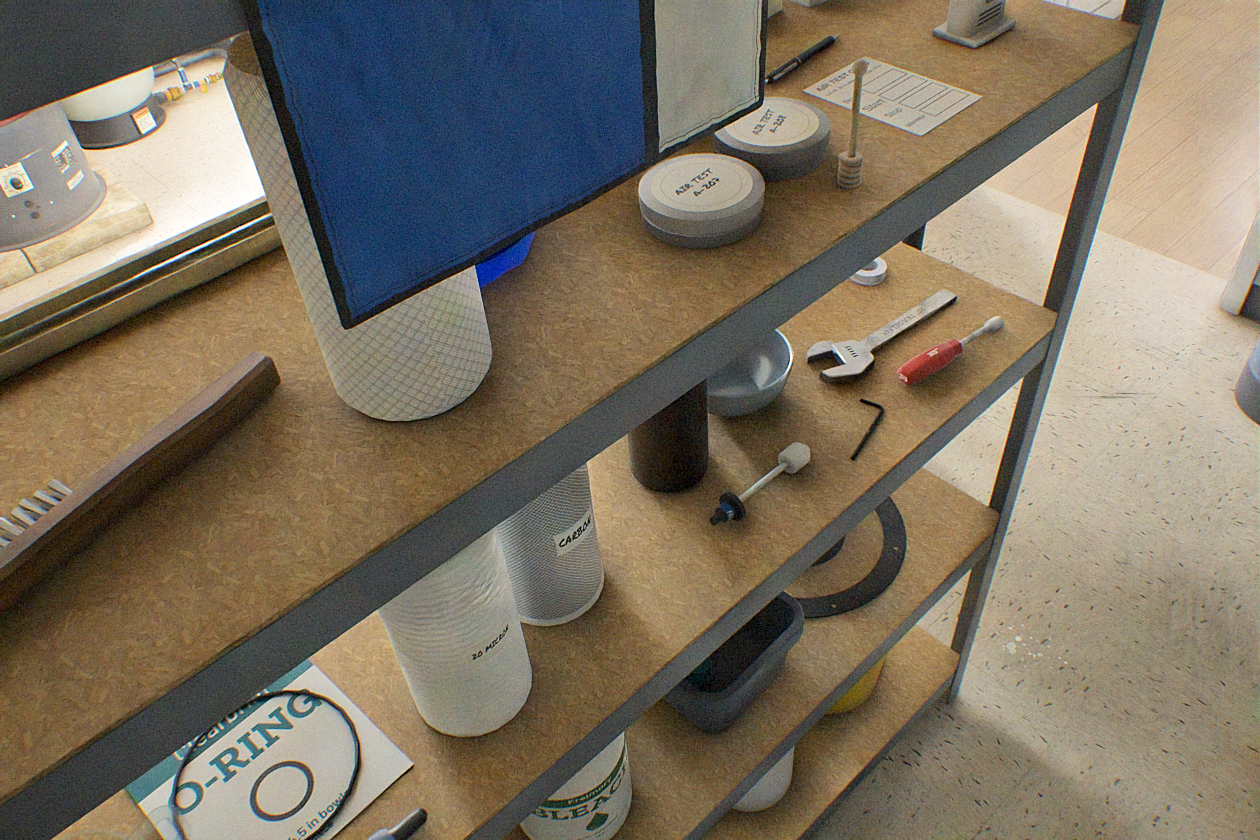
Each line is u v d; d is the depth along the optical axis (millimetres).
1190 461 2339
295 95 435
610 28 539
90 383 746
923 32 1083
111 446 695
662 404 756
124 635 580
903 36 1079
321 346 669
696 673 1384
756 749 1339
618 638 1005
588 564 993
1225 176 3181
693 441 1094
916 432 1184
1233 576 2104
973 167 924
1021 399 1447
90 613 593
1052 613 2068
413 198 504
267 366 707
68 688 556
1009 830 1757
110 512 633
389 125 474
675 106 606
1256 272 2601
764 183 832
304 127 445
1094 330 2692
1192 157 3273
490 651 863
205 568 612
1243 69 3676
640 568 1066
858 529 1595
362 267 504
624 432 739
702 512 1116
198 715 578
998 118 941
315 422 699
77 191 3259
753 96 650
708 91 618
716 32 598
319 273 605
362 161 474
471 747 930
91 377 751
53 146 3144
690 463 1114
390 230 504
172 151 3750
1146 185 3173
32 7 356
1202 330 2664
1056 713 1909
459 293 647
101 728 537
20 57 361
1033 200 3153
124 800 915
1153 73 3697
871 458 1158
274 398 720
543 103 531
